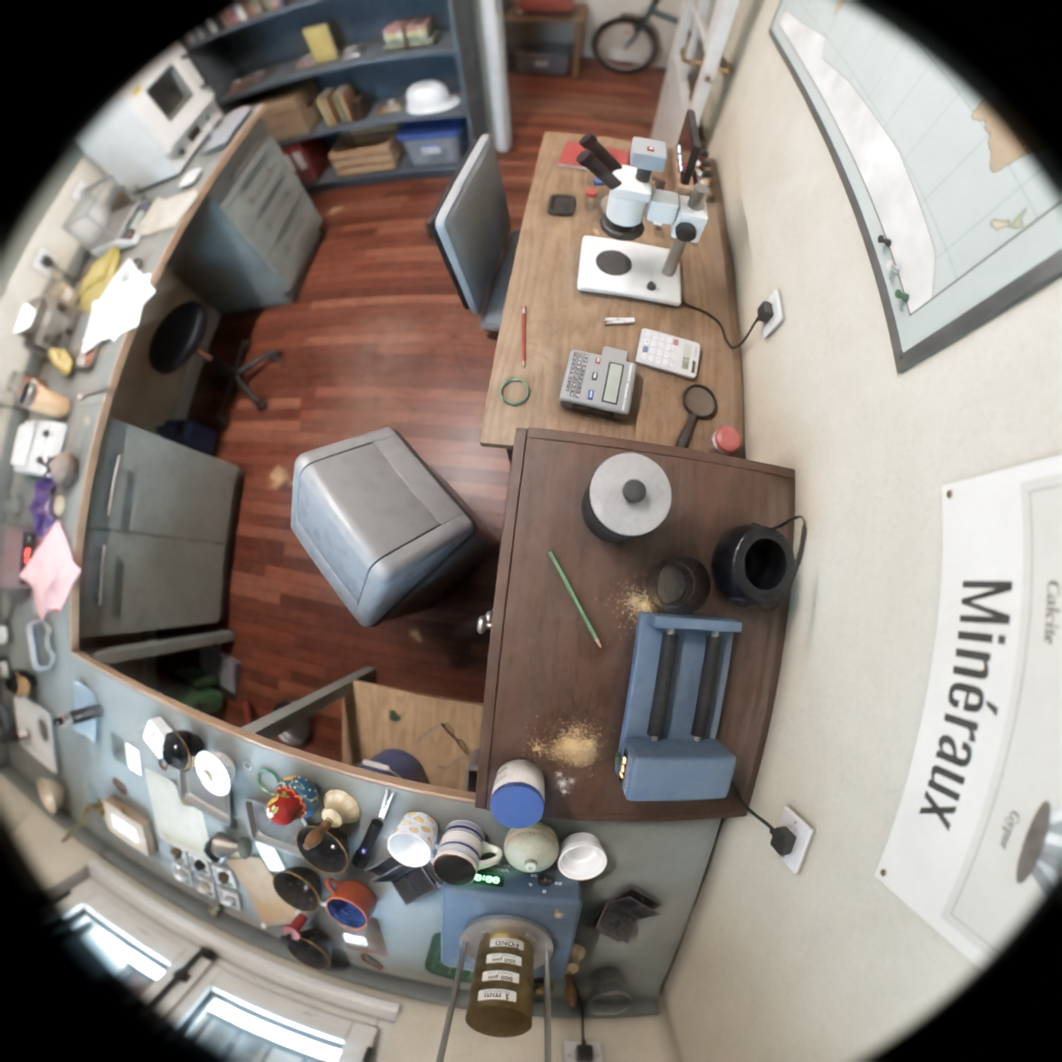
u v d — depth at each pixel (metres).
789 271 0.664
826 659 0.523
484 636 1.593
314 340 1.704
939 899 0.197
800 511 0.655
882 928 0.243
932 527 0.346
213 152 0.847
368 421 1.666
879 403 0.443
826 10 0.295
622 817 0.623
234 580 1.601
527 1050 0.477
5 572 0.594
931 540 0.346
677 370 0.904
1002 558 0.242
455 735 1.343
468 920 0.543
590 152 0.553
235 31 0.772
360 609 0.899
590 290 0.920
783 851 0.446
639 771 0.517
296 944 0.587
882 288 0.397
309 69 0.995
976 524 0.279
